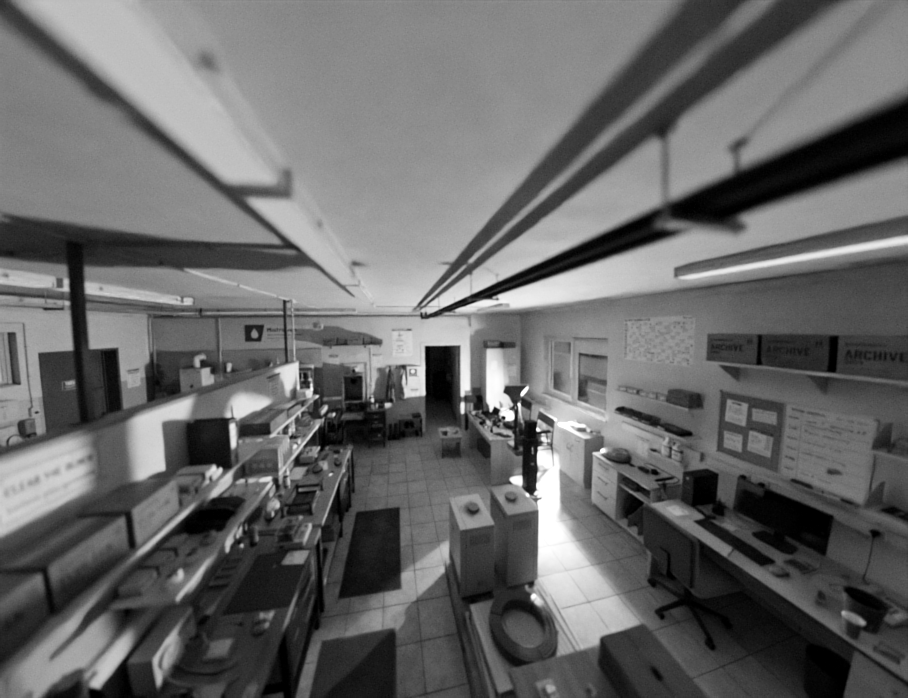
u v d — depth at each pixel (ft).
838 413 5.306
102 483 3.203
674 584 7.293
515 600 5.898
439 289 8.022
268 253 4.068
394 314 18.307
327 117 1.472
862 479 4.966
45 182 1.942
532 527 6.912
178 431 4.460
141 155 1.716
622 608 6.715
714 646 5.617
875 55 1.015
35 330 10.273
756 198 1.440
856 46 0.991
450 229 3.213
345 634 6.252
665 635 6.019
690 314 8.364
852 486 5.097
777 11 0.904
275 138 1.624
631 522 9.268
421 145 1.723
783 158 1.117
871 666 3.593
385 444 17.197
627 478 9.349
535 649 4.883
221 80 1.113
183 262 4.446
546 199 2.467
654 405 9.655
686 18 0.959
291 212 2.196
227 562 5.341
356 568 8.101
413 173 2.040
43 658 2.456
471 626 5.858
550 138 1.658
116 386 13.697
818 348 5.097
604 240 2.197
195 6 0.910
